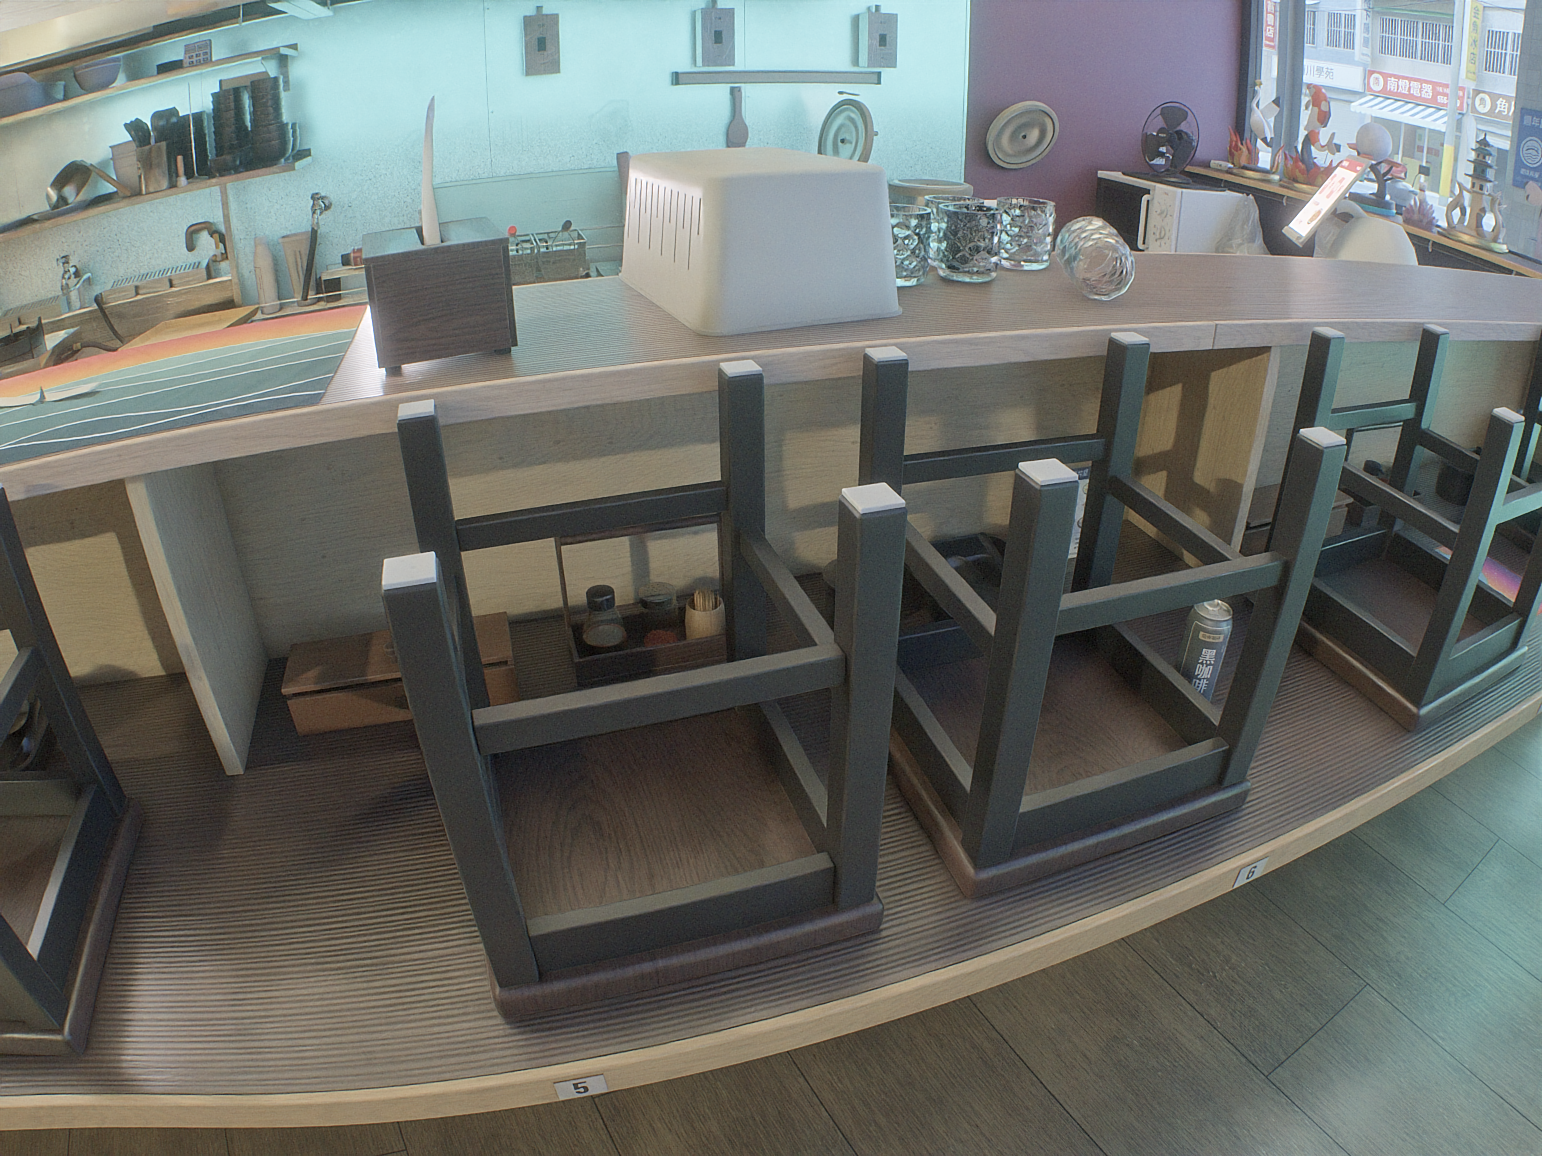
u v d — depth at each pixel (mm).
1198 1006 1386
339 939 717
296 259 2509
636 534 1078
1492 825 1653
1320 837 840
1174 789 826
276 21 2181
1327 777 888
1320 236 2784
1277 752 932
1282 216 2935
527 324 951
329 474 1016
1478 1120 1035
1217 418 1200
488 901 605
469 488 1082
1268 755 929
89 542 939
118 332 2287
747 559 855
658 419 1120
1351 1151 1054
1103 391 959
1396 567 1223
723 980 707
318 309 2547
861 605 592
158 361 910
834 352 865
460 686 524
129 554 966
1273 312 1065
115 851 728
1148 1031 1354
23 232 1923
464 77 2461
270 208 2437
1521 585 994
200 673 831
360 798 880
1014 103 3021
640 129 2702
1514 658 1005
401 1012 657
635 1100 1276
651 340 885
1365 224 1668
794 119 2831
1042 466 618
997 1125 1224
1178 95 3185
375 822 851
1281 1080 1215
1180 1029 1348
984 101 2987
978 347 911
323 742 954
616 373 809
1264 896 1593
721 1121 1247
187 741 935
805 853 791
